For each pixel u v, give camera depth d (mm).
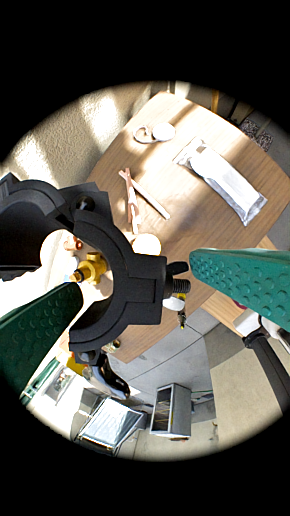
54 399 1896
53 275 379
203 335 1374
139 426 2167
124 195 270
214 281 54
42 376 1205
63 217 74
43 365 889
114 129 216
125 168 248
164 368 1665
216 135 193
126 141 224
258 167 201
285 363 465
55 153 157
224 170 218
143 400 2287
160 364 1640
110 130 210
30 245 64
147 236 238
